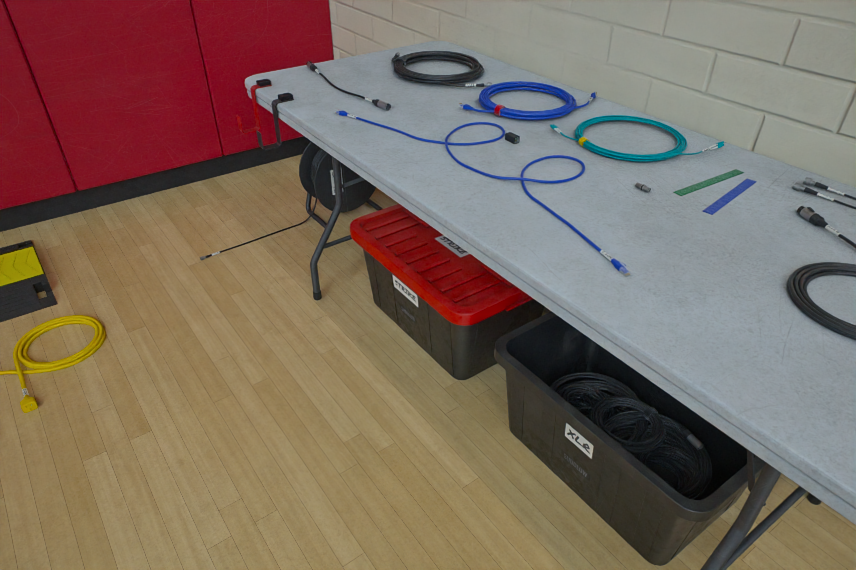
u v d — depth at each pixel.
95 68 2.368
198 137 2.726
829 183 1.285
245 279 2.247
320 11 2.779
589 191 1.253
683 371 0.833
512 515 1.477
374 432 1.676
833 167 1.323
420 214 1.236
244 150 2.886
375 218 2.001
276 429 1.683
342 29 2.779
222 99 2.707
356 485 1.540
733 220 1.162
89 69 2.358
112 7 2.306
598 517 1.476
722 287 0.989
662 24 1.522
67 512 1.481
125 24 2.356
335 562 1.380
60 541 1.422
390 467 1.585
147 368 1.872
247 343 1.965
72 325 2.032
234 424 1.697
